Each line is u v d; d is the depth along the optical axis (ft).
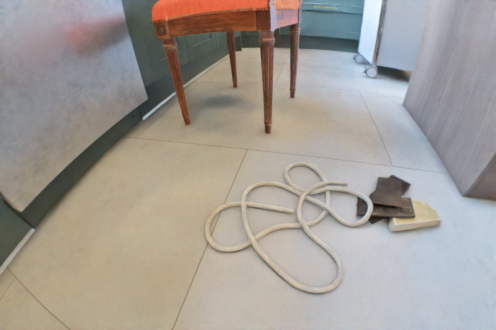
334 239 1.295
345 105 2.802
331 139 2.171
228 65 4.746
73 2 1.224
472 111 1.320
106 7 1.566
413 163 1.793
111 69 1.855
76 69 1.462
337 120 2.478
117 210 1.572
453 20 1.426
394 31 3.075
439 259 1.046
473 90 1.291
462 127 1.462
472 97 1.311
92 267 1.169
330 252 1.200
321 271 1.137
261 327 0.920
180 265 1.216
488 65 1.075
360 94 3.117
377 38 3.257
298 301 1.014
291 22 2.048
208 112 2.818
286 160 1.948
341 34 5.159
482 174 1.199
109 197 1.689
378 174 1.721
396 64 3.455
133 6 1.937
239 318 0.963
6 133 0.971
